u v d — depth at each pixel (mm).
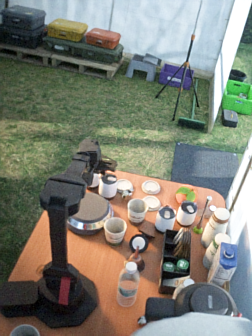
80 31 3671
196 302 672
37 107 2980
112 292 996
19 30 3555
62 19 3809
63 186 775
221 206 1491
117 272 1066
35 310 852
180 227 1322
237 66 5378
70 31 3637
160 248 1205
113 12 4113
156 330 345
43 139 2623
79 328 859
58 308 846
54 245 783
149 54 4160
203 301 679
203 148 3139
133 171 2610
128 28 4227
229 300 715
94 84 3653
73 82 3567
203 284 737
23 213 1952
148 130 3161
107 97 3484
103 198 1257
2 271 1576
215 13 4152
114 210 1302
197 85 4337
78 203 748
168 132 3203
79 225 1136
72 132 2788
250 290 1163
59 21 3722
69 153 2574
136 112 3378
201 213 1406
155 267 1127
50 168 2369
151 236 1187
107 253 1120
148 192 1436
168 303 689
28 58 3733
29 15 3495
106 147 2772
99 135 2887
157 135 3130
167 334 343
